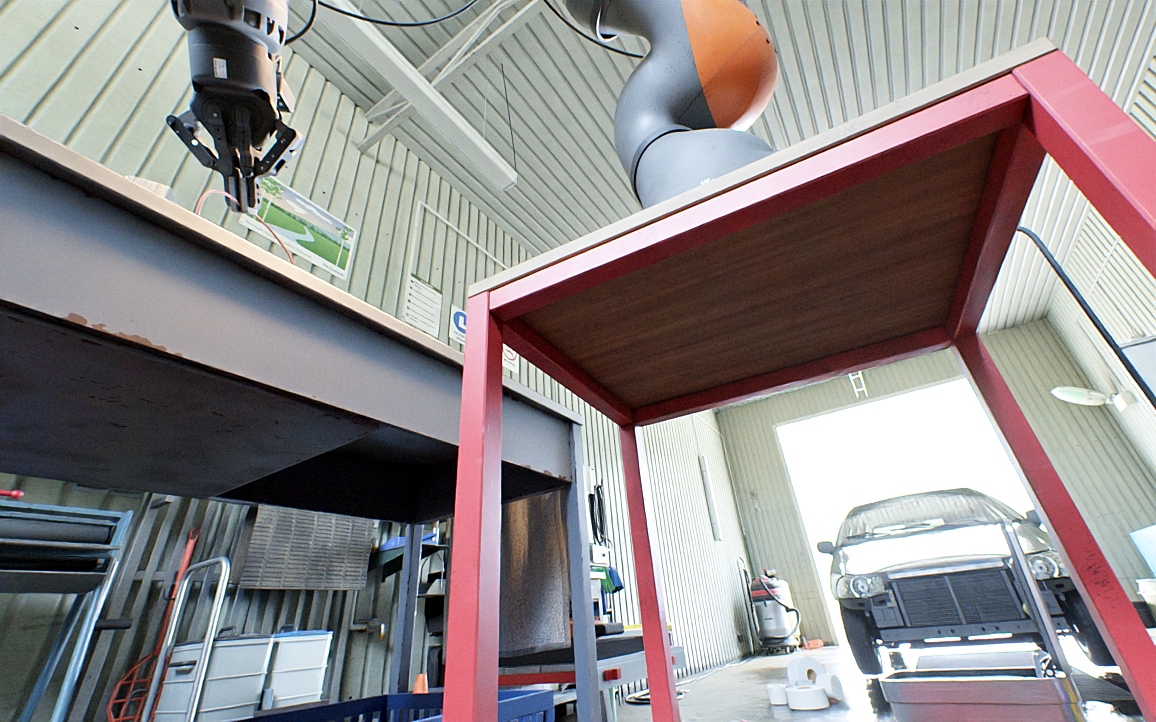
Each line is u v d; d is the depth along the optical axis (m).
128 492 1.771
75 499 1.656
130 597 1.691
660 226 0.379
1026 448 0.483
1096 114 0.263
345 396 0.508
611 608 3.764
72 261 0.354
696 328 0.532
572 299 0.466
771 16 3.241
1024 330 7.266
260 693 1.468
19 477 1.572
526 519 0.919
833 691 2.925
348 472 0.918
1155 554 5.114
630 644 1.063
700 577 6.074
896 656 4.955
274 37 0.513
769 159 0.355
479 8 3.057
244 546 1.908
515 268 0.437
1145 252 0.241
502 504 0.915
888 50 3.523
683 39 0.604
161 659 1.503
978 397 0.532
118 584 1.628
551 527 0.868
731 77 0.606
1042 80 0.285
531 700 0.622
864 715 2.472
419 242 3.623
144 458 0.557
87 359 0.374
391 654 2.411
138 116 2.236
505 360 4.049
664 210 0.382
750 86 0.613
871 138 0.324
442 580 2.429
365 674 2.284
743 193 0.354
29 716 1.319
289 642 1.570
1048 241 5.604
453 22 3.114
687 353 0.580
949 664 4.004
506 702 0.588
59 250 0.350
